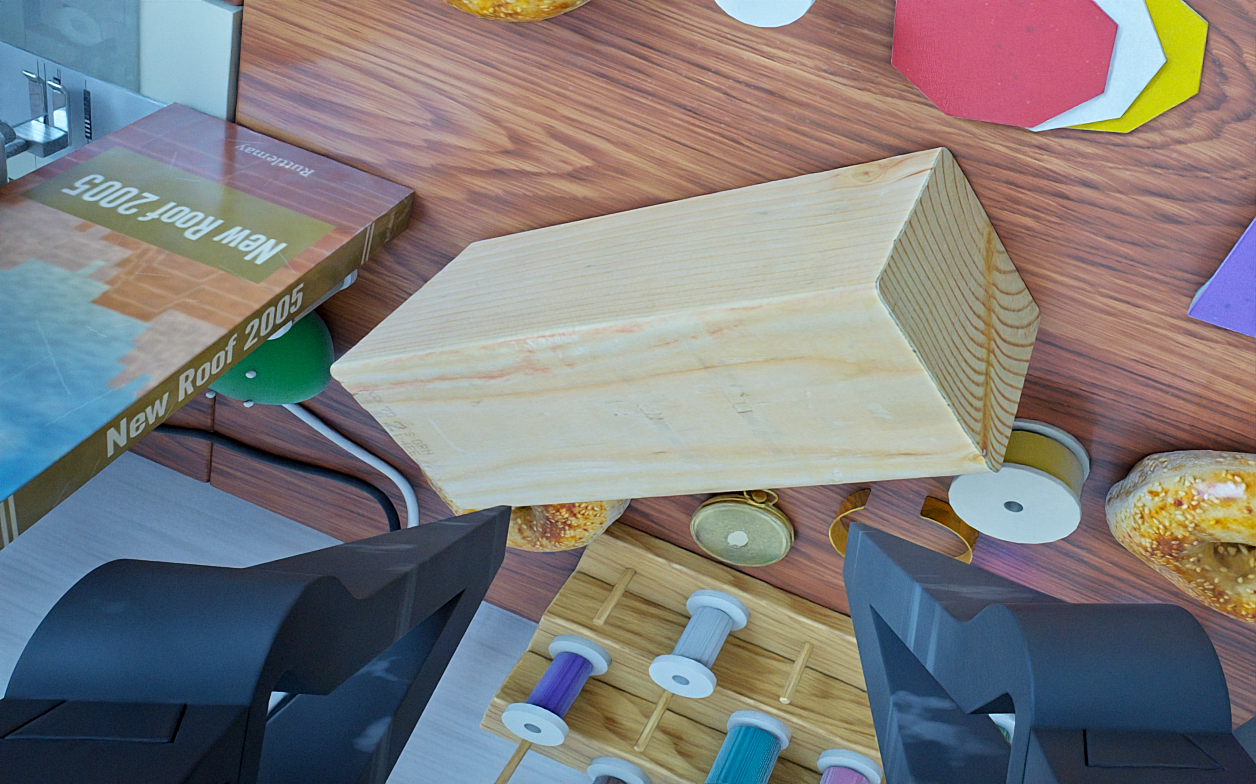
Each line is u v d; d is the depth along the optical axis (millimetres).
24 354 328
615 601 513
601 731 515
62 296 349
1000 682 111
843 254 313
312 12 407
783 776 522
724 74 374
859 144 375
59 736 88
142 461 638
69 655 95
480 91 406
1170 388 397
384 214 427
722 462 347
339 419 548
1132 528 397
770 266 323
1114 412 410
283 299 383
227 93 440
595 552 531
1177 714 105
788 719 511
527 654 536
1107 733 103
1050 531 411
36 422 311
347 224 415
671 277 341
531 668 530
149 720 91
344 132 437
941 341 314
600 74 388
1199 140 340
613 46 379
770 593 522
